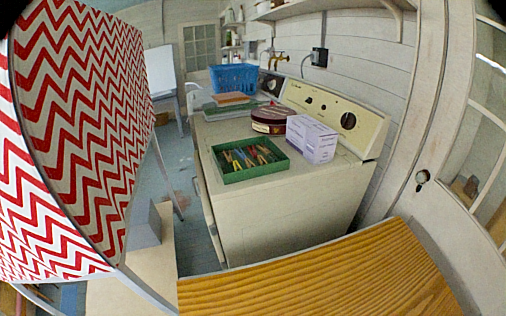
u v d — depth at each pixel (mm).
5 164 83
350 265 453
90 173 286
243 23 1631
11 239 137
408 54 414
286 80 1006
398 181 665
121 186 449
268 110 736
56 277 268
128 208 489
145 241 1053
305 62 1036
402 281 392
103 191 338
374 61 583
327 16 676
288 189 545
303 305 383
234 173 480
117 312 735
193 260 1298
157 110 3422
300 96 894
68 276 263
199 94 1241
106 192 357
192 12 2310
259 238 650
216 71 953
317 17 743
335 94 678
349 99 618
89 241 257
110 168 393
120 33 373
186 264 1270
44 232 187
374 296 377
